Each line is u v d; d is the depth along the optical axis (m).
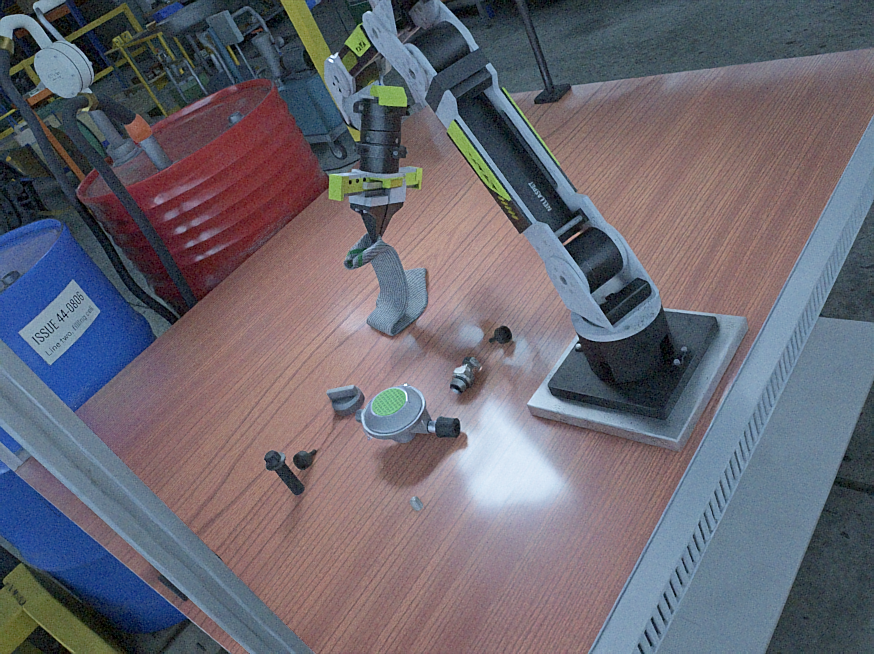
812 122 1.056
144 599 1.708
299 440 0.974
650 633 0.604
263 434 1.020
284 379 1.109
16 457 1.240
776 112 1.119
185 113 2.055
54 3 1.811
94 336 1.515
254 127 1.673
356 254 1.035
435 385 0.945
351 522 0.816
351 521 0.817
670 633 1.173
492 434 0.832
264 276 1.437
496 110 0.759
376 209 1.004
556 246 0.715
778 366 0.754
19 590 1.696
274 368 1.147
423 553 0.740
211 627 0.781
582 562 0.657
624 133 1.274
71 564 1.608
